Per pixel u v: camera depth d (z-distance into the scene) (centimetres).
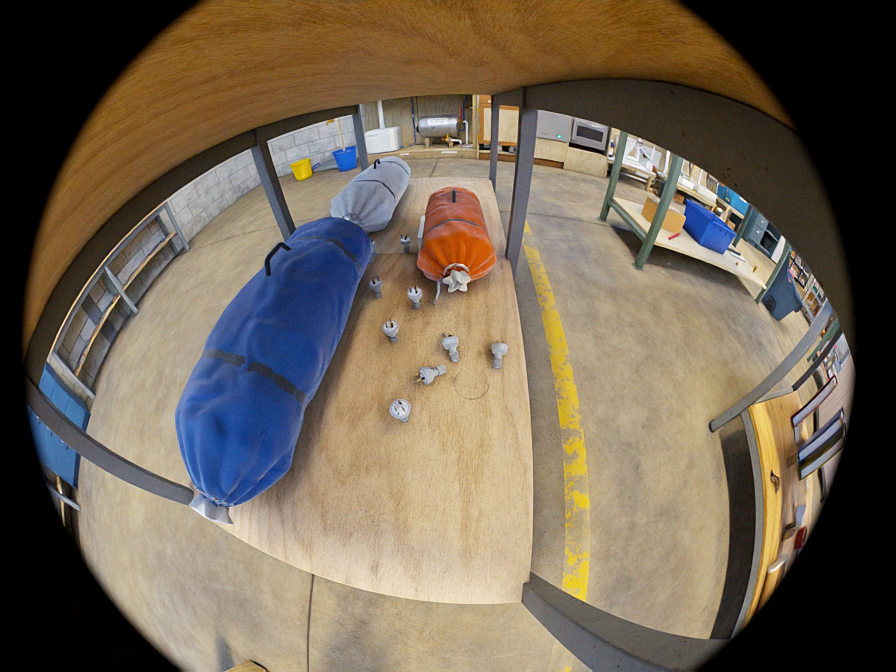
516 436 47.9
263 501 39.2
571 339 86.6
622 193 202.6
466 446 47.4
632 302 97.8
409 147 266.4
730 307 95.8
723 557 23.6
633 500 50.3
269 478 35.6
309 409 53.0
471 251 65.4
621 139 99.2
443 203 79.4
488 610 38.0
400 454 46.9
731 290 107.2
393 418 51.6
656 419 64.2
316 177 255.4
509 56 13.9
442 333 64.8
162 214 150.5
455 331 65.0
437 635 33.8
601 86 14.0
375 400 54.2
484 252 66.8
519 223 72.1
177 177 28.7
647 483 52.3
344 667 23.7
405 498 41.5
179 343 96.1
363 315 70.1
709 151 5.9
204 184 201.5
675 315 92.2
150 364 87.8
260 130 48.7
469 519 38.7
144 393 75.4
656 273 112.6
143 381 80.2
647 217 115.4
